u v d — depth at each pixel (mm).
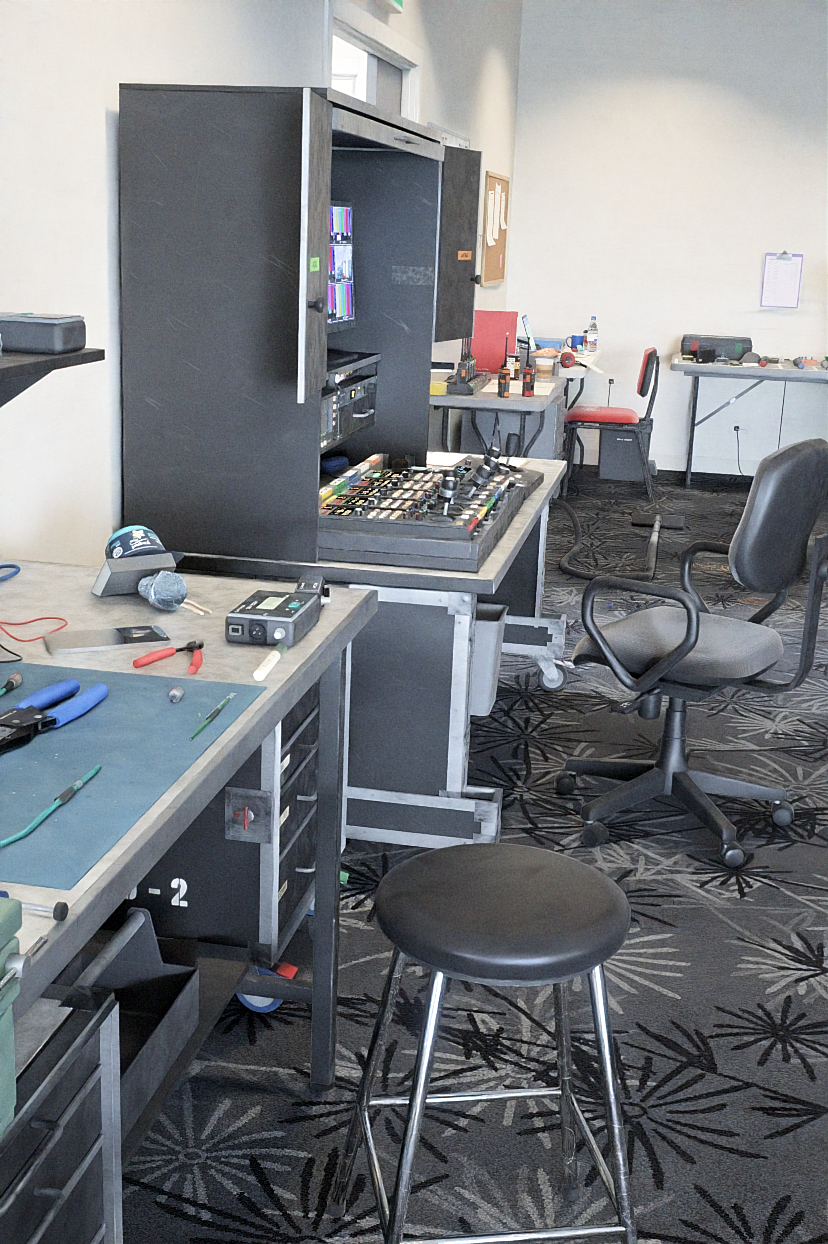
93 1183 1650
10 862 1304
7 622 2058
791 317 9040
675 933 3141
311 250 2684
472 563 3045
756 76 8732
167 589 2145
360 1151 2358
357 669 3135
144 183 2951
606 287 9207
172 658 1935
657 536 6843
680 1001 2861
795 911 3266
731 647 3479
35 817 1403
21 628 2047
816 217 8866
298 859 2846
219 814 2606
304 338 2660
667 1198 2272
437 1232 2174
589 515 7777
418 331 4207
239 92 2870
